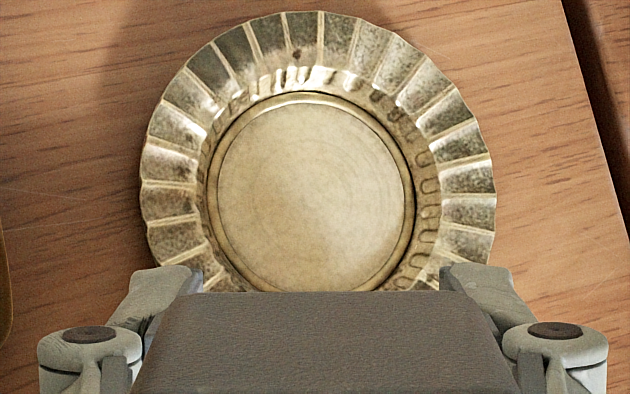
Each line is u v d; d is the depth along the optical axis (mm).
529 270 407
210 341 111
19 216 363
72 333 196
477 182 392
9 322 349
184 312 121
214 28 391
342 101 395
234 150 382
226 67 374
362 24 389
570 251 413
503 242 406
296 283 380
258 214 381
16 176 365
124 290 368
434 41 413
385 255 390
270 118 388
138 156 376
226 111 376
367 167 394
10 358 355
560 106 422
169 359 106
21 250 361
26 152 367
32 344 357
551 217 413
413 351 108
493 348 110
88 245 367
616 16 435
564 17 429
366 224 390
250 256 378
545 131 418
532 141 416
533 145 416
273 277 378
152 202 360
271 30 381
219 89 374
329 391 98
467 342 110
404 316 118
